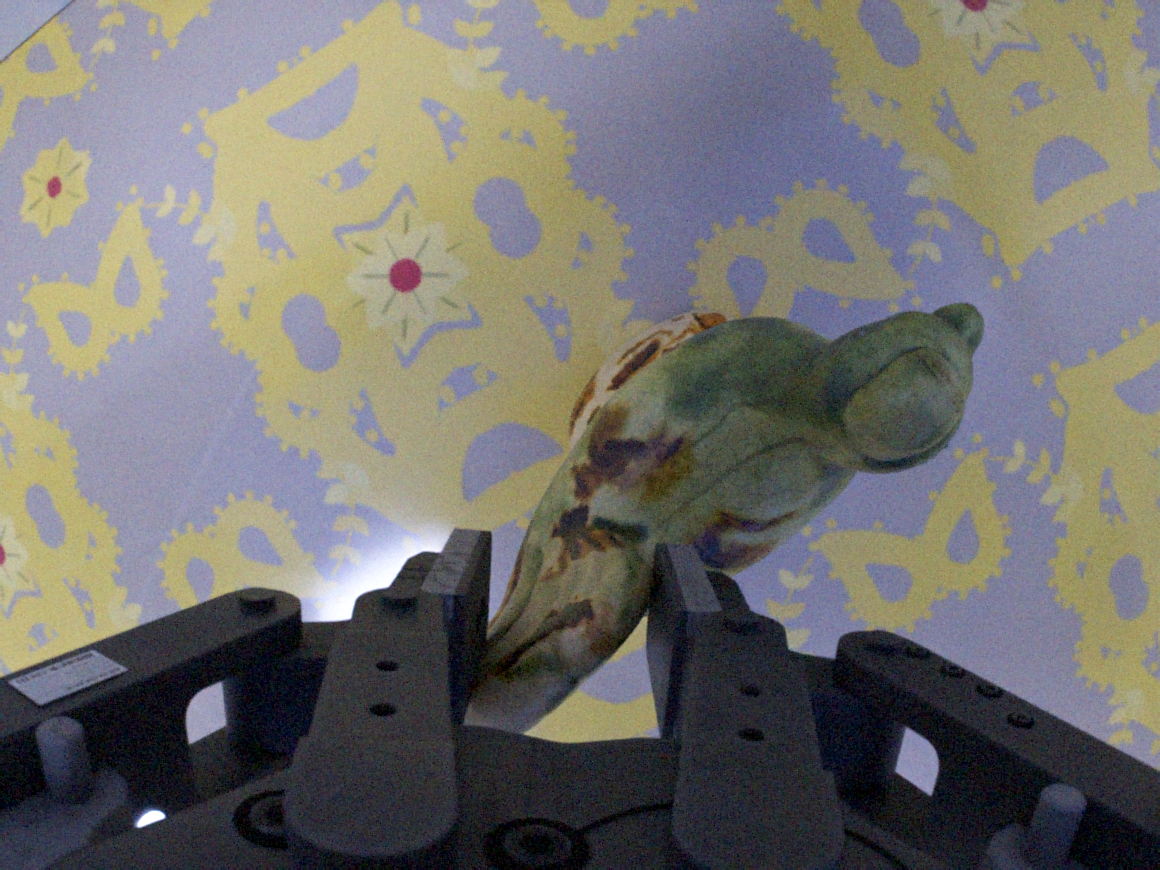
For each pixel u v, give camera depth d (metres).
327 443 0.254
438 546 0.257
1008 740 0.078
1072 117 0.224
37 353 0.256
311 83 0.237
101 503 0.262
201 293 0.249
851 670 0.100
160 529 0.262
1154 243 0.228
